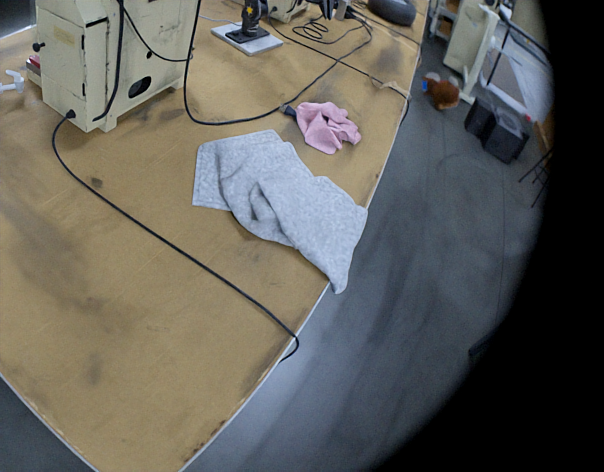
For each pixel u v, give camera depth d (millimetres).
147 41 891
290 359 1138
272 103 1076
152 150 908
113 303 606
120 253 687
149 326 573
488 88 2910
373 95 1146
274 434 902
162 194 804
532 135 2247
